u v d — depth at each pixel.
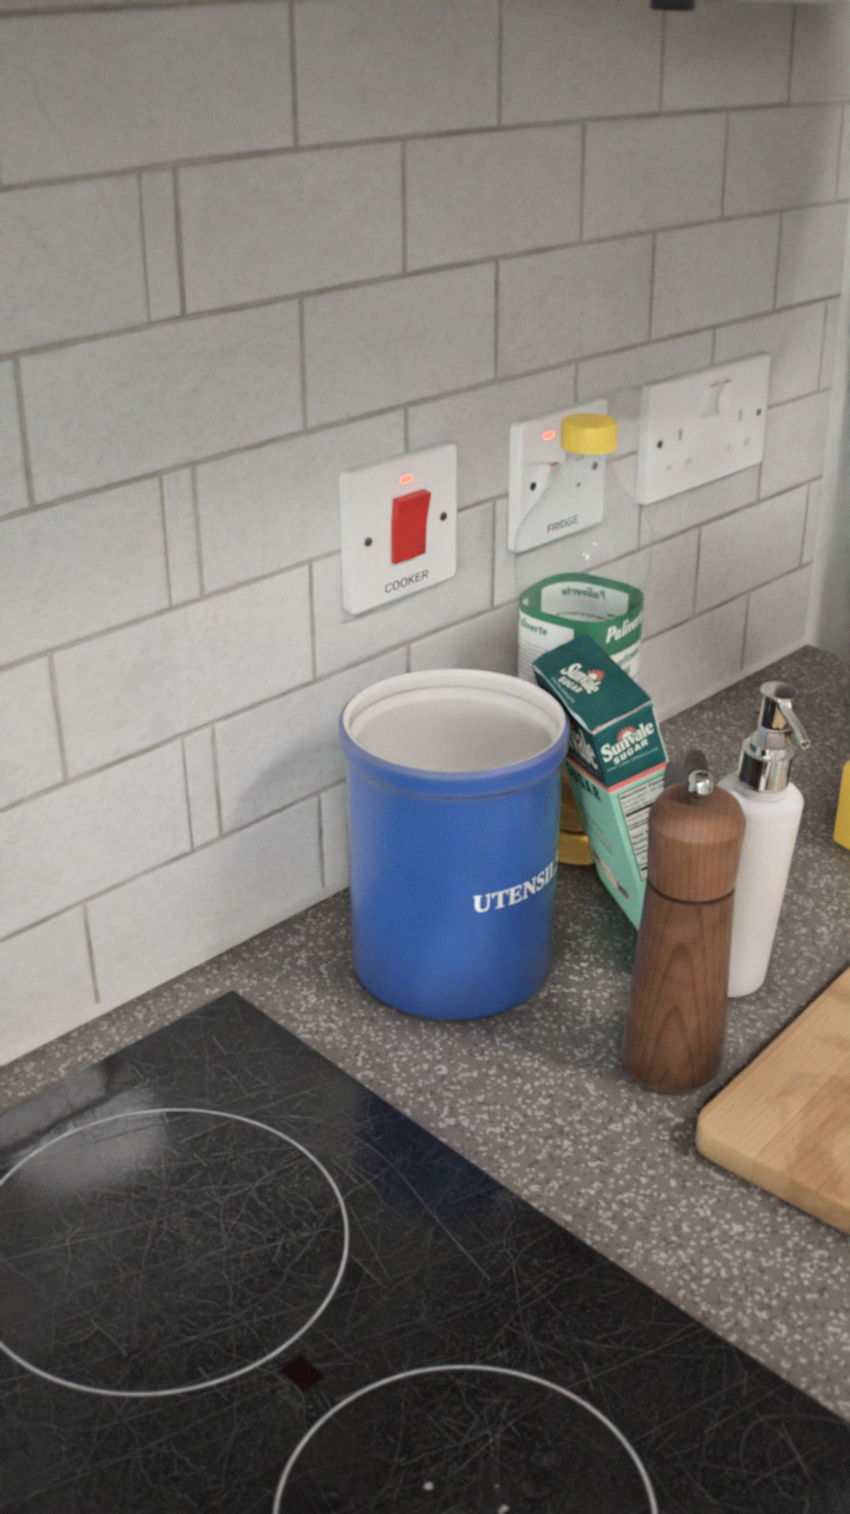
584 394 0.954
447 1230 0.684
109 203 0.669
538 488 0.939
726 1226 0.690
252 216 0.727
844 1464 0.563
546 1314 0.638
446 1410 0.594
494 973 0.818
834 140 1.057
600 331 0.944
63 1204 0.697
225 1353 0.620
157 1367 0.613
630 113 0.893
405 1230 0.684
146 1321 0.635
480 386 0.884
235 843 0.870
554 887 0.836
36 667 0.730
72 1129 0.744
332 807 0.919
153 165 0.677
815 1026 0.793
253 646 0.828
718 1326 0.637
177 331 0.720
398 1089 0.781
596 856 0.913
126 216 0.677
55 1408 0.592
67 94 0.634
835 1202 0.680
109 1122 0.749
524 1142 0.744
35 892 0.777
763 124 0.991
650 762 0.807
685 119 0.931
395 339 0.823
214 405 0.752
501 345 0.884
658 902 0.731
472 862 0.780
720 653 1.180
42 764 0.753
